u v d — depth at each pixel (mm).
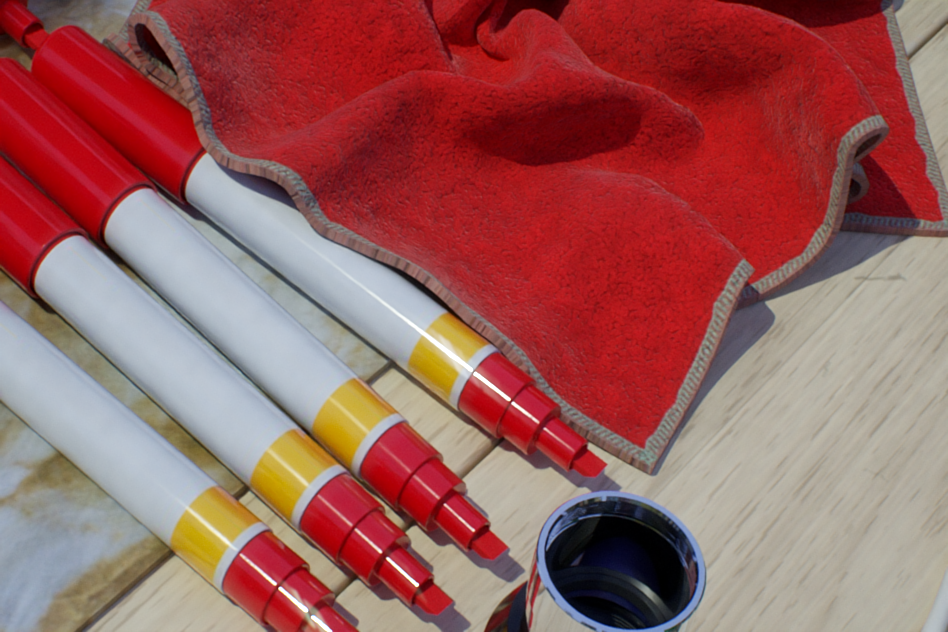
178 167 520
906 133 592
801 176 552
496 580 475
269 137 532
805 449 513
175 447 468
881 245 564
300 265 508
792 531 496
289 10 562
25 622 448
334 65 562
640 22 568
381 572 459
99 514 469
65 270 490
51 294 492
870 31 619
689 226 530
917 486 510
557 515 390
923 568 494
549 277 529
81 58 532
